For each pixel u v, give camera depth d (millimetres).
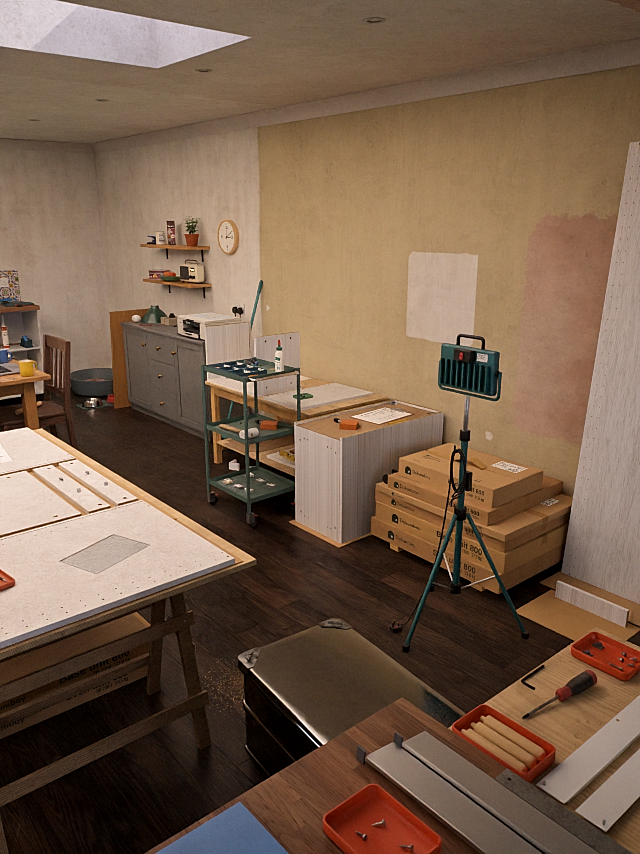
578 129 3221
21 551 2151
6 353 4774
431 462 3588
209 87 3949
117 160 6692
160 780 2220
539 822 931
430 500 3474
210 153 5495
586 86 3156
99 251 7301
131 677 2680
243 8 2459
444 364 2796
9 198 6636
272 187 4991
